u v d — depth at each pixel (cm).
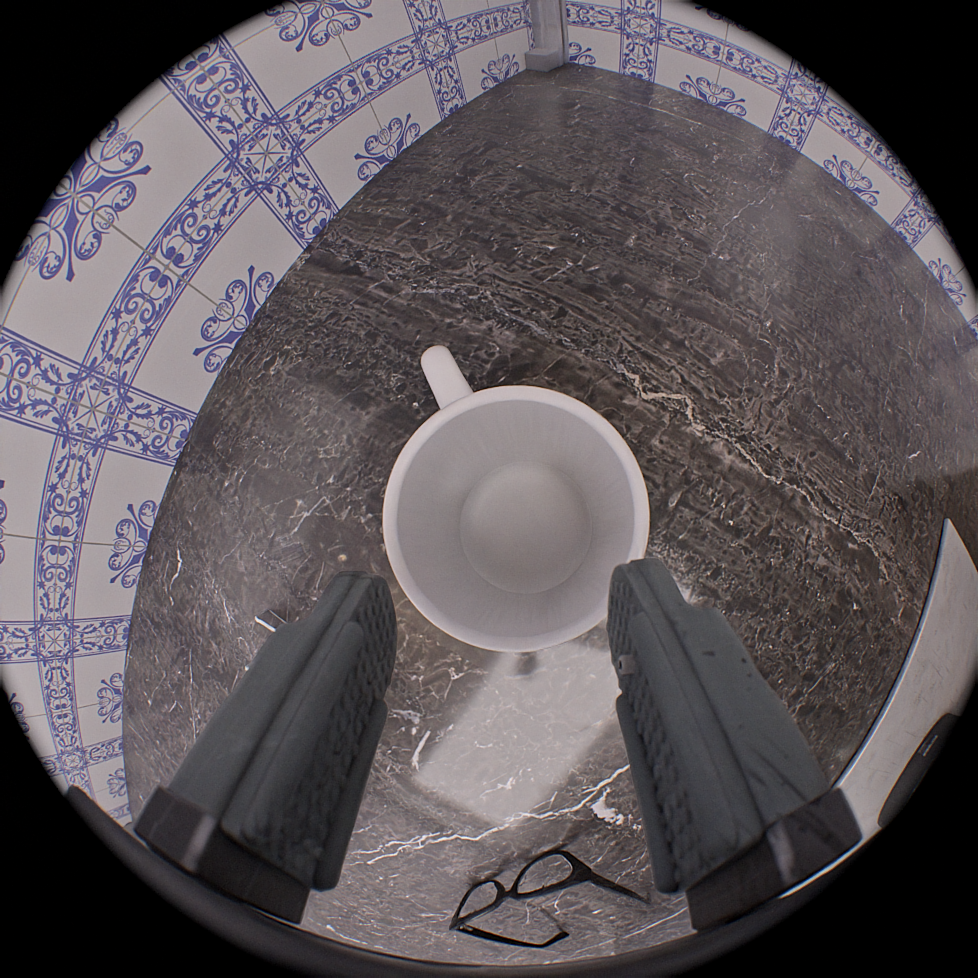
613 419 23.7
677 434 23.0
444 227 27.5
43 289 8.2
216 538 26.5
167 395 24.3
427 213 28.1
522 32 24.3
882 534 19.4
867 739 15.8
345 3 8.8
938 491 18.1
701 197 25.2
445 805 21.4
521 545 22.6
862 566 19.5
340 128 22.2
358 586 8.0
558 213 26.4
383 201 29.1
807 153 23.9
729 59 16.7
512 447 19.0
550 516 22.6
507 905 18.9
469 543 22.8
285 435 26.7
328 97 18.2
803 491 21.2
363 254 28.2
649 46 22.0
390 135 27.4
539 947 14.6
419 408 25.4
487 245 26.7
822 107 13.6
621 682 7.7
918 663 15.4
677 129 26.9
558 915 18.0
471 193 27.9
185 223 16.9
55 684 15.3
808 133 20.3
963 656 12.7
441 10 15.1
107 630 23.9
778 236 23.7
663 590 7.0
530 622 13.6
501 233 26.7
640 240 25.2
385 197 29.2
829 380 21.7
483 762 21.7
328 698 5.1
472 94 30.3
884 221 21.7
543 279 25.7
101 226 10.3
